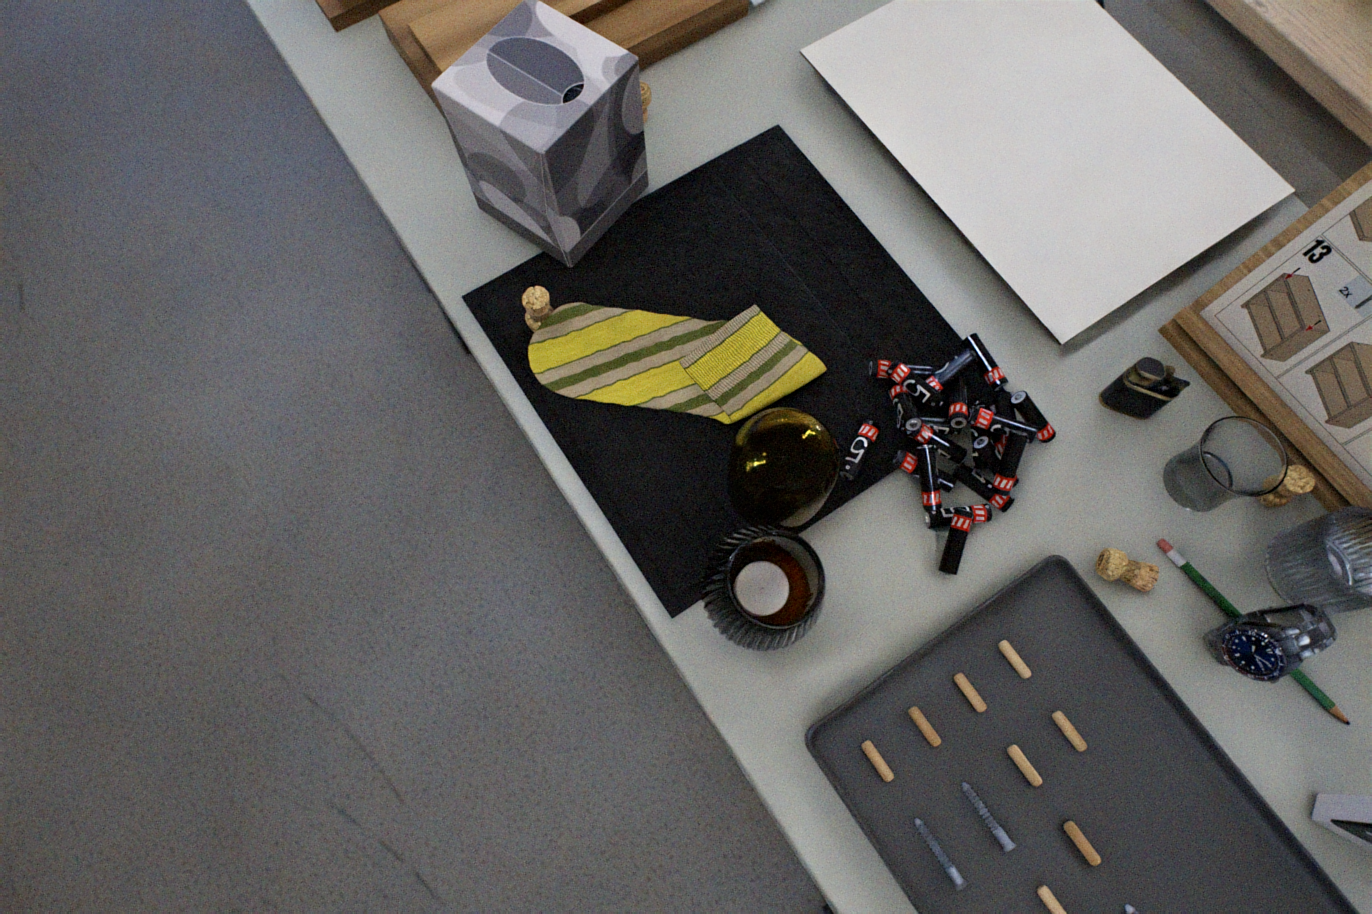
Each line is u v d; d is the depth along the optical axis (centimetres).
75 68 183.3
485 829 135.0
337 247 169.6
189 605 146.1
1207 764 59.2
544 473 154.5
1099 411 68.2
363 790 136.8
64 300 165.1
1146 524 65.2
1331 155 79.3
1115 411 68.2
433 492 153.2
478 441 156.4
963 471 65.0
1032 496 65.8
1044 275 69.4
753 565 60.9
